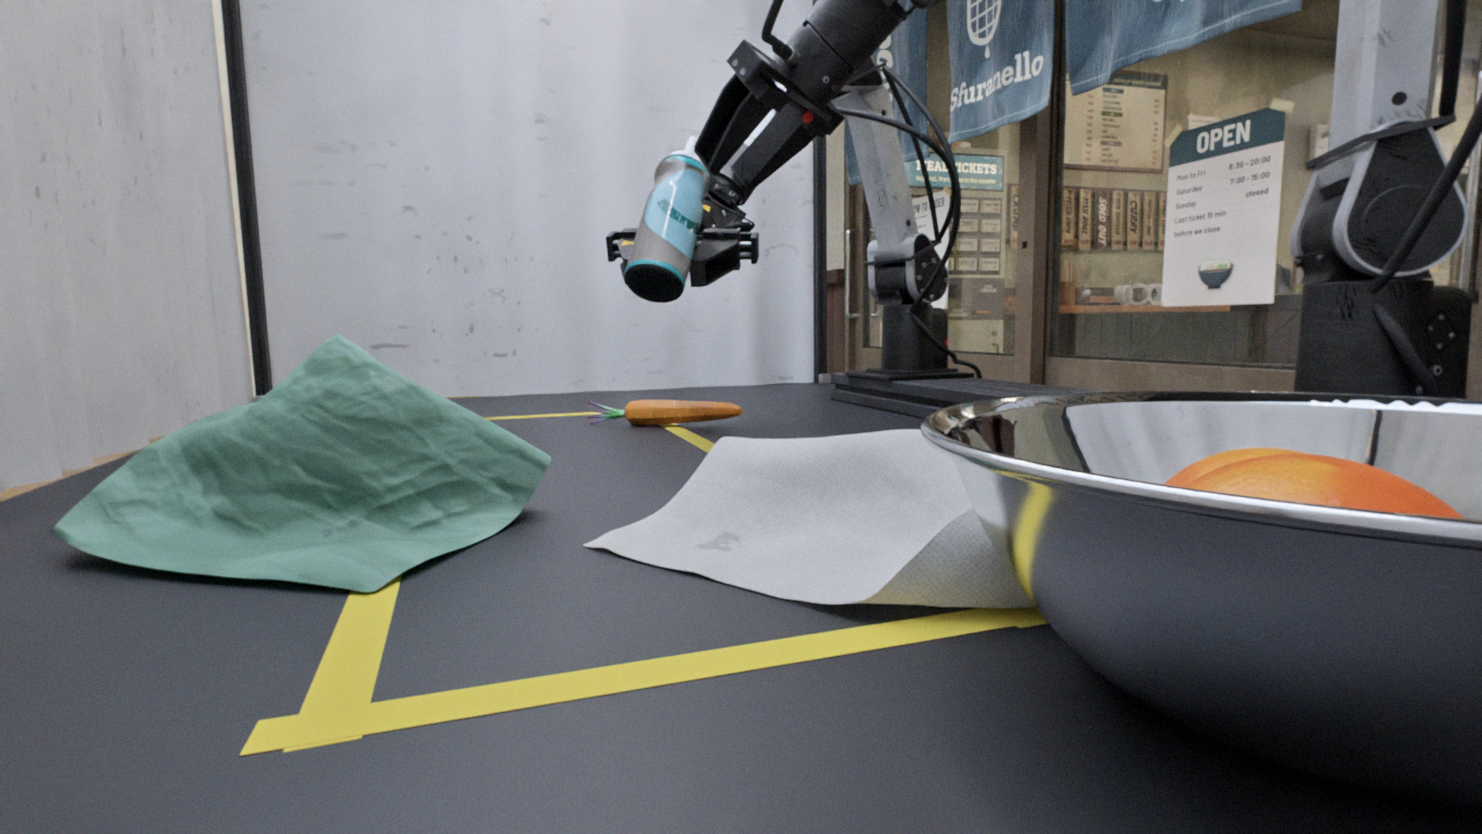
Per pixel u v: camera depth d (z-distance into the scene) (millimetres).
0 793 198
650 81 1343
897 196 990
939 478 436
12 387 592
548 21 1280
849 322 2454
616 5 1306
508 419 976
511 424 925
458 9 1231
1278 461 190
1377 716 151
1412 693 144
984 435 296
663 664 266
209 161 1067
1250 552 148
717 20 1365
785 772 202
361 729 226
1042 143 1606
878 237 1032
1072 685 247
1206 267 1298
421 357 1268
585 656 274
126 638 297
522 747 216
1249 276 1224
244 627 306
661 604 324
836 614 310
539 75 1281
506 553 400
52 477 620
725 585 346
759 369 1453
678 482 572
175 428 891
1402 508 169
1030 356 1654
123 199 810
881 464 441
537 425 912
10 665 274
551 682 254
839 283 2497
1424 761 154
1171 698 189
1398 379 480
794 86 601
